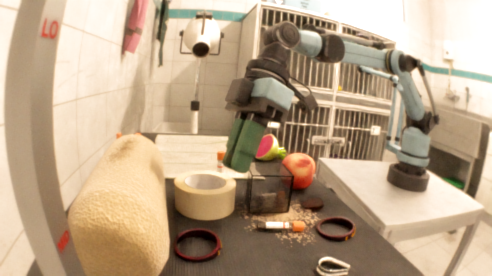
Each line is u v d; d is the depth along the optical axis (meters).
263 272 0.322
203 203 0.433
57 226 0.089
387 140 0.890
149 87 1.886
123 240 0.203
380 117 2.187
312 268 0.334
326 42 0.411
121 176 0.263
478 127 1.612
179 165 0.688
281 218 0.474
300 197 0.574
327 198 0.577
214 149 0.877
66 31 0.427
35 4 0.052
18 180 0.070
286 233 0.425
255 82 0.368
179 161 0.721
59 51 0.420
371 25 2.427
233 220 0.453
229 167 0.392
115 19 0.792
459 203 0.578
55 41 0.076
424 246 1.343
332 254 0.368
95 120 0.766
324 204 0.546
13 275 0.199
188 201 0.435
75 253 0.105
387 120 2.089
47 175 0.084
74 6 0.423
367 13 2.378
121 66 1.023
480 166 1.991
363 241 0.403
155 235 0.232
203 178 0.522
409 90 0.585
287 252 0.371
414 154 0.676
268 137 0.819
